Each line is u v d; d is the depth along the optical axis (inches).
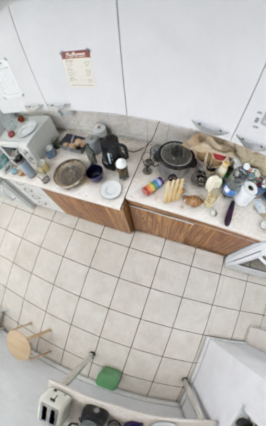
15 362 46.22
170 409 51.73
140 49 17.55
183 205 47.12
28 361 52.20
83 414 25.94
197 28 12.67
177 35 14.39
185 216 48.71
